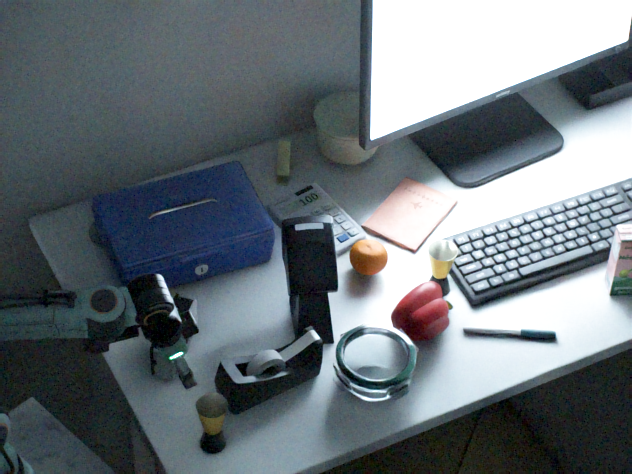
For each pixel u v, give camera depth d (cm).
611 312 245.8
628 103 280.8
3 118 241.7
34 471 238.4
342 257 252.5
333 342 239.7
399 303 237.9
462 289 247.3
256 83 261.8
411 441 319.5
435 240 255.7
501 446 319.2
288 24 256.5
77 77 243.3
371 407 231.4
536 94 281.8
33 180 252.9
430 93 253.6
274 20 254.6
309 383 234.3
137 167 261.7
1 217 254.8
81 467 239.1
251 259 249.0
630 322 244.4
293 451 225.5
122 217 245.7
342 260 252.0
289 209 257.1
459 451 318.0
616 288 247.0
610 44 270.5
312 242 235.4
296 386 233.8
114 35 241.3
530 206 261.8
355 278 249.4
